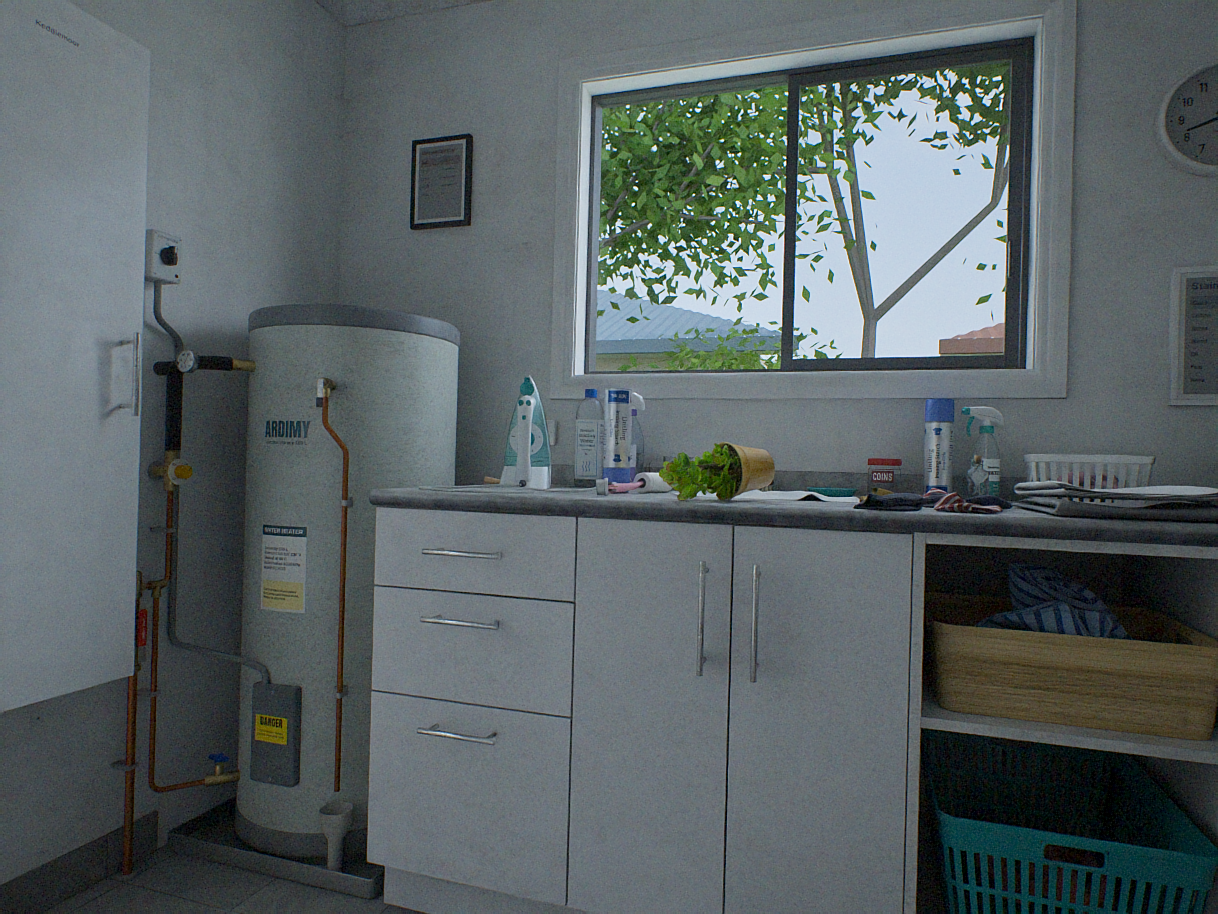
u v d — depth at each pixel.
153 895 1.652
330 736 1.768
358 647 1.784
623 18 2.137
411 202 2.324
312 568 1.764
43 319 1.385
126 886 1.683
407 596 1.558
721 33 2.049
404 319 1.827
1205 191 1.700
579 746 1.436
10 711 1.518
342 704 1.773
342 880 1.676
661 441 2.090
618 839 1.410
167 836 1.838
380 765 1.574
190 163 1.888
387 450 1.810
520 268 2.230
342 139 2.430
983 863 1.247
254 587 1.823
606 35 2.153
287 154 2.202
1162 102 1.702
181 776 1.908
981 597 1.588
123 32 1.711
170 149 1.833
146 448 1.792
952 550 1.836
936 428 1.773
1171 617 1.445
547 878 1.454
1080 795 1.746
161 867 1.764
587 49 2.170
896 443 1.899
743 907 1.337
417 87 2.347
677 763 1.376
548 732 1.457
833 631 1.293
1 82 1.308
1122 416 1.746
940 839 1.288
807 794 1.304
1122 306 1.748
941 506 1.285
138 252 1.562
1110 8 1.762
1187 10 1.714
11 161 1.327
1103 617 1.281
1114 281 1.754
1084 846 1.193
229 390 2.022
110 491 1.517
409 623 1.556
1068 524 1.166
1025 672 1.250
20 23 1.335
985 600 1.585
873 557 1.274
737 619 1.345
